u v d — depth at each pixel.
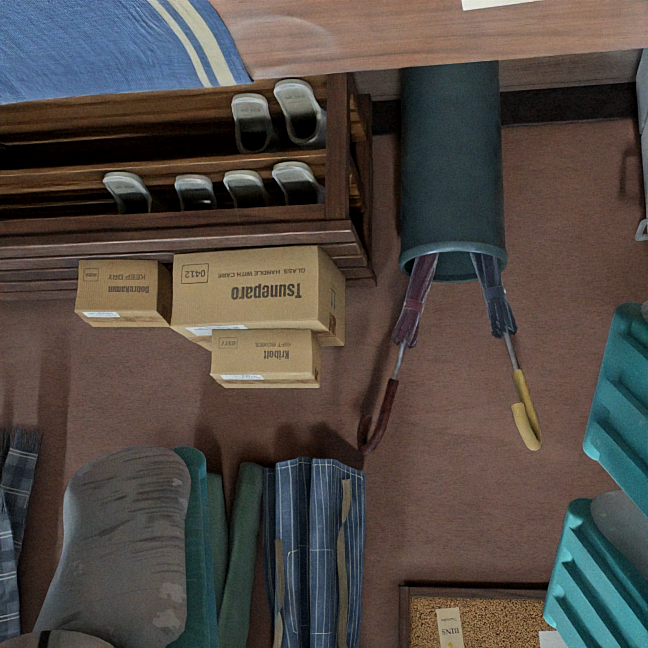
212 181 1.883
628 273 1.943
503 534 1.863
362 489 1.872
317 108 1.876
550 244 1.989
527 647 1.790
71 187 1.927
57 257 1.872
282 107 1.881
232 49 0.547
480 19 0.515
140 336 2.117
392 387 1.827
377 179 2.101
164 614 0.072
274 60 0.562
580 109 2.037
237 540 1.849
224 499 1.989
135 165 1.823
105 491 0.084
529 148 2.050
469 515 1.885
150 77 0.578
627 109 2.017
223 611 1.797
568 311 1.947
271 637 1.900
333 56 0.556
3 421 2.131
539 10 0.506
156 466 0.086
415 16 0.514
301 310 1.728
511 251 2.002
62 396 2.118
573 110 2.040
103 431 2.078
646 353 0.089
